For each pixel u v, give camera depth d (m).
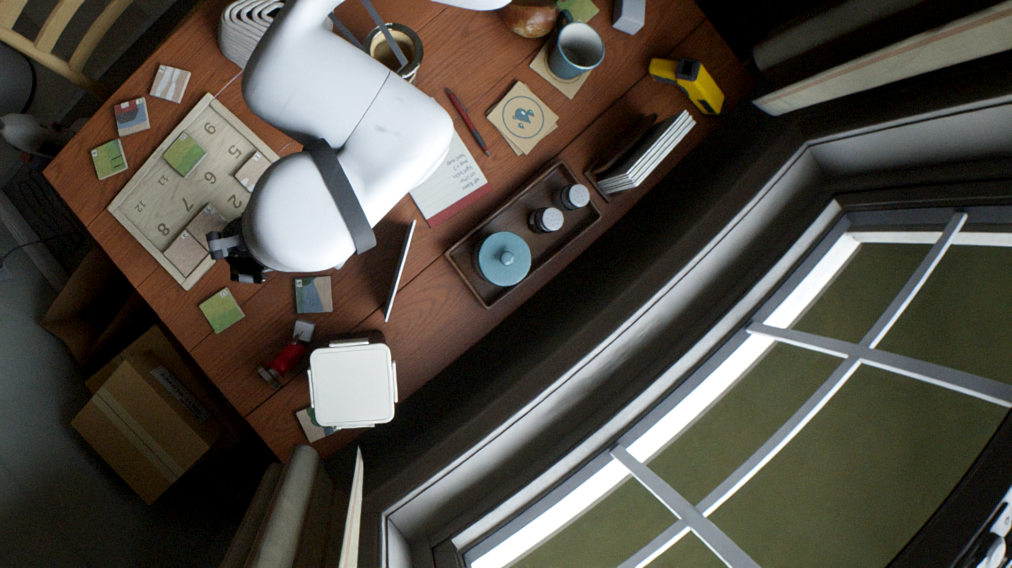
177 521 1.480
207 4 0.940
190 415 1.268
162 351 1.373
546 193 0.844
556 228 0.774
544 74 0.809
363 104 0.310
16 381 1.338
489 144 0.863
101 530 1.223
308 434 1.018
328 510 0.749
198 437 1.223
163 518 1.441
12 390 1.303
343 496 0.809
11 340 1.432
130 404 1.252
